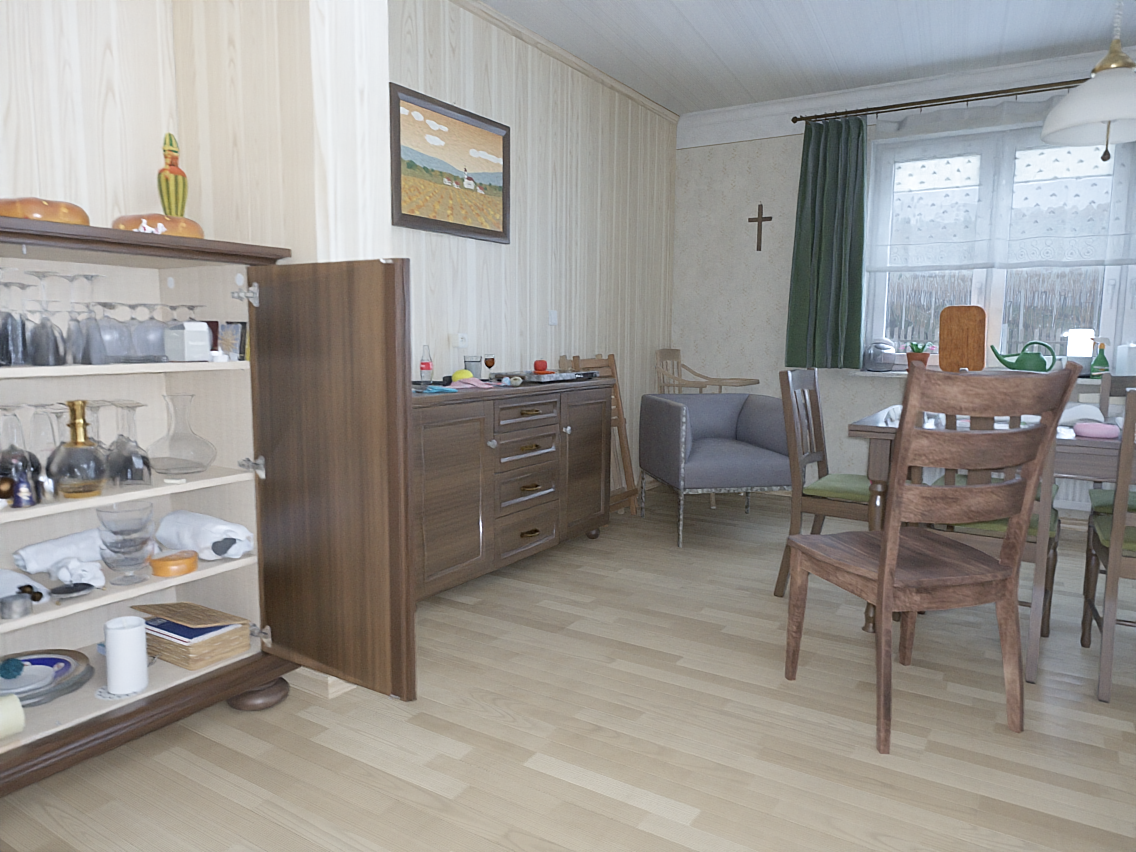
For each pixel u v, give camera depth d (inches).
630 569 140.61
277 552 85.69
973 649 106.15
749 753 79.25
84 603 72.83
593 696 91.35
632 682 95.11
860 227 183.22
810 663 101.11
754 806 70.36
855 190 185.72
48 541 82.46
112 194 89.61
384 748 79.53
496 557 129.05
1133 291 164.73
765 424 164.52
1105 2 136.92
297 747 79.56
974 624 115.37
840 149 183.03
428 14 130.30
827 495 120.01
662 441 162.12
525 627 112.50
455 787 72.85
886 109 185.07
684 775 75.19
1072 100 101.90
